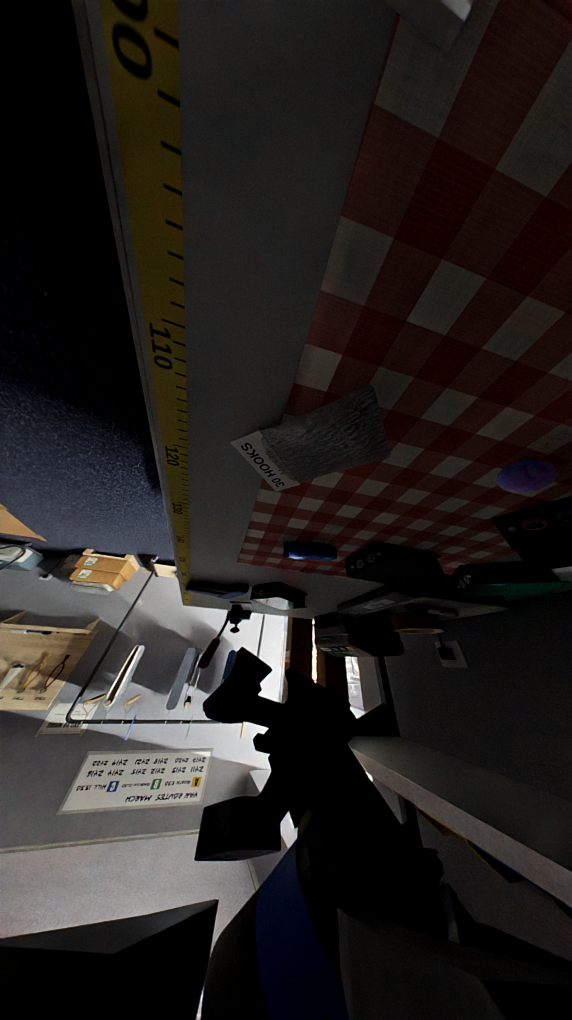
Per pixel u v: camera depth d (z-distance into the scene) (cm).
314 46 7.1
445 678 67.7
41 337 76.2
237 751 190.6
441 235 9.9
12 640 195.7
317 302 12.0
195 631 242.3
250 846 14.8
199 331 13.4
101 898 112.0
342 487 24.3
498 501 25.0
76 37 38.5
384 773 48.6
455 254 10.4
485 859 34.4
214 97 7.8
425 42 6.9
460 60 7.1
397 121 7.9
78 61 40.1
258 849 15.0
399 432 18.3
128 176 9.1
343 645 70.0
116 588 234.8
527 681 51.3
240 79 7.5
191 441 20.2
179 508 29.4
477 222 9.6
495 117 7.8
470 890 49.3
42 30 38.2
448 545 34.2
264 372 15.1
